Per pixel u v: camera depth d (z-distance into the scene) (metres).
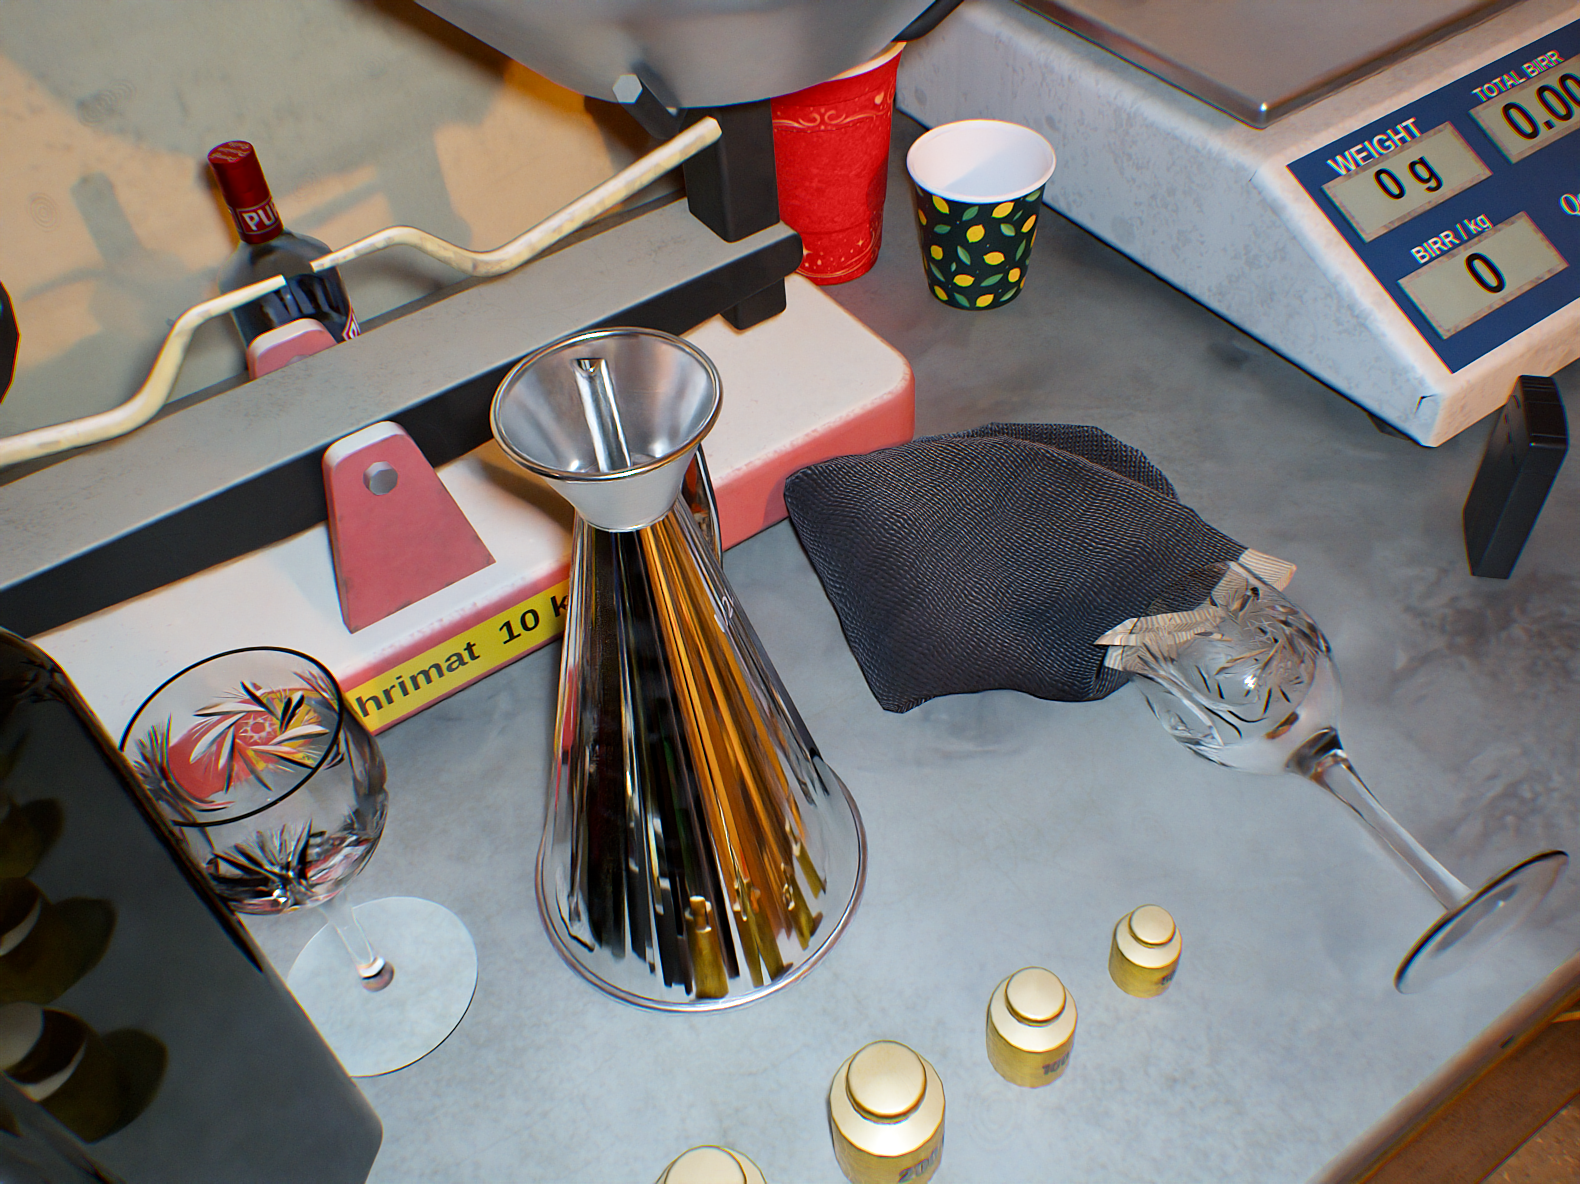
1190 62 0.546
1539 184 0.555
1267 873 0.430
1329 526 0.525
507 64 0.622
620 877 0.385
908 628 0.467
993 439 0.527
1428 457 0.546
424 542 0.445
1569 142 0.566
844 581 0.482
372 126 0.604
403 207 0.635
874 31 0.367
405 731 0.487
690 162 0.468
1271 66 0.539
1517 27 0.587
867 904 0.431
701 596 0.338
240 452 0.417
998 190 0.628
